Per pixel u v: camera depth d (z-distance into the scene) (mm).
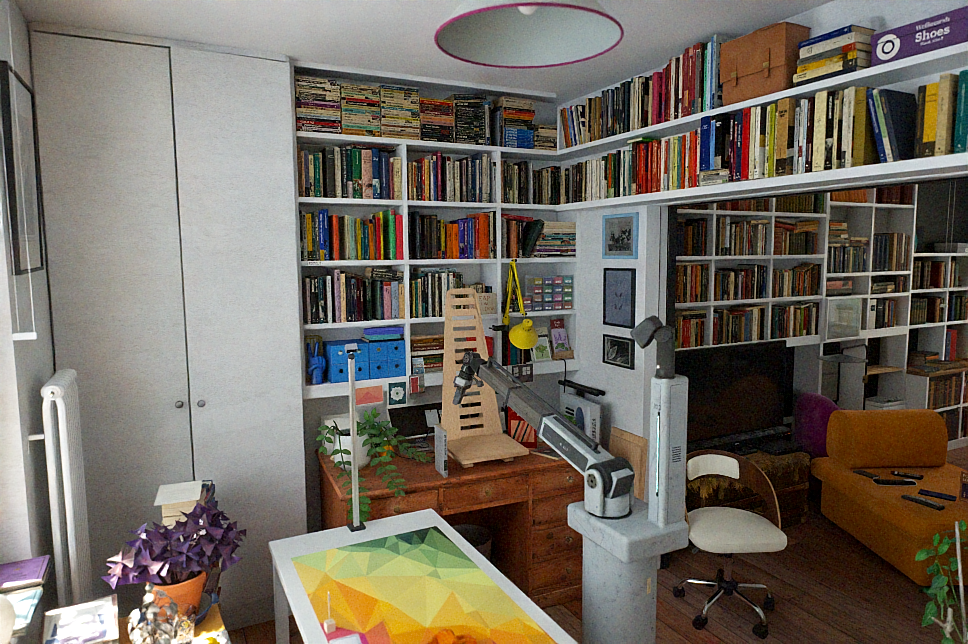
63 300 2623
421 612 1895
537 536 3184
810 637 2967
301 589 2032
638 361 3451
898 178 2186
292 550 2300
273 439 3050
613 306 3597
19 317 2079
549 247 3781
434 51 2915
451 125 3428
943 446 3914
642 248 3373
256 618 3105
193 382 2848
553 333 3924
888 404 5397
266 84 2898
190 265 2801
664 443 2117
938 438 3910
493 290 3679
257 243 2937
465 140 3474
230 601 3011
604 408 3745
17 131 2093
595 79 3409
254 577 3060
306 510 3164
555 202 3766
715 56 2645
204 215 2813
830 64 2209
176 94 2717
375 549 2301
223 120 2820
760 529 3019
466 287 3590
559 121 3702
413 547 2314
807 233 4835
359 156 3218
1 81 1945
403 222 3350
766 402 4312
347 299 3252
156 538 2002
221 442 2930
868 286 5204
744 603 3058
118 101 2650
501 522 3458
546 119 3935
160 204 2753
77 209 2618
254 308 2955
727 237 4446
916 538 3225
